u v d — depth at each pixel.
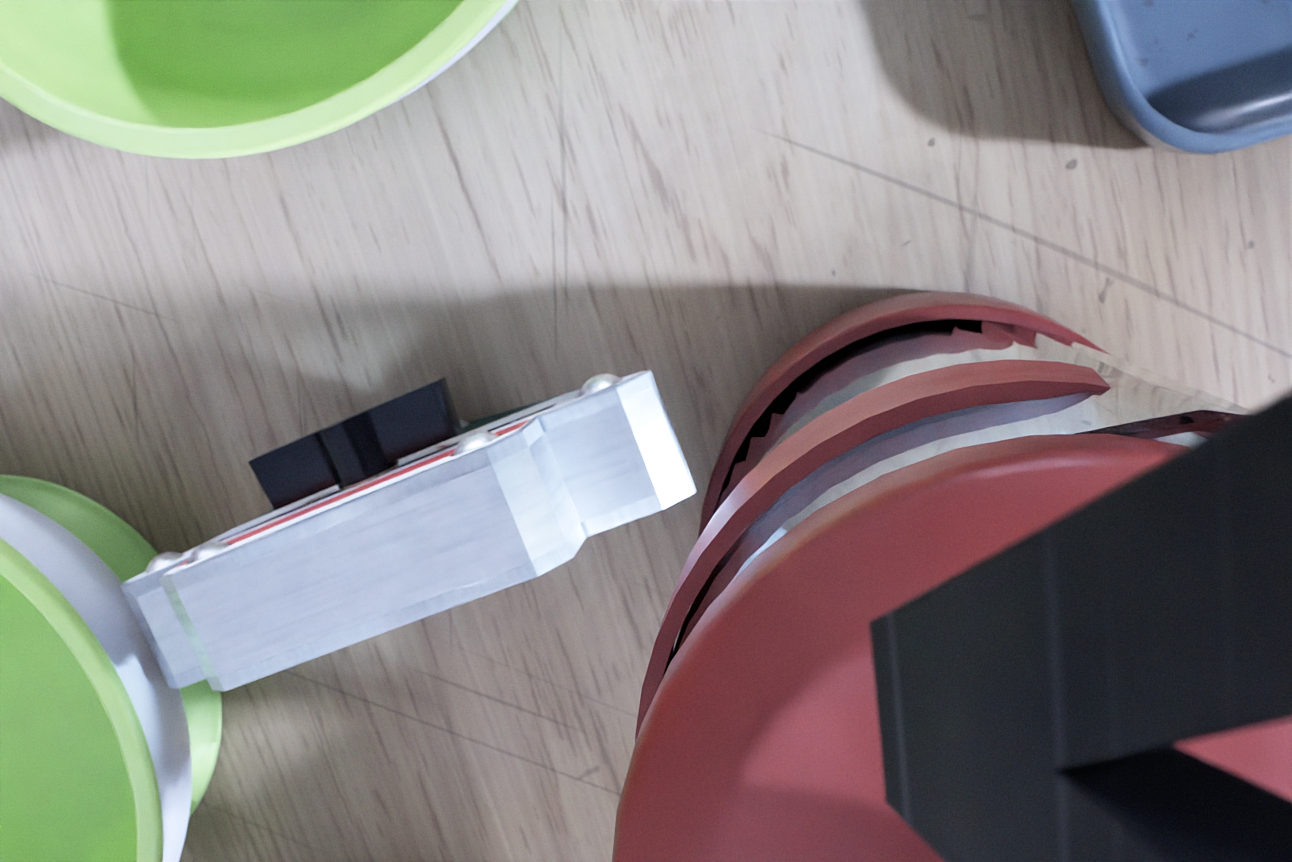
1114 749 0.053
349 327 0.314
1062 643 0.055
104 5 0.269
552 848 0.357
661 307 0.300
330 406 0.322
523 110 0.289
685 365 0.305
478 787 0.354
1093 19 0.243
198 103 0.264
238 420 0.328
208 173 0.306
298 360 0.319
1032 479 0.126
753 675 0.136
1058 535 0.053
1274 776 0.127
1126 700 0.051
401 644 0.343
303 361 0.319
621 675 0.336
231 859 0.376
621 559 0.325
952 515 0.128
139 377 0.328
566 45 0.282
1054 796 0.058
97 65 0.262
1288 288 0.274
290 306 0.315
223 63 0.272
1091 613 0.052
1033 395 0.157
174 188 0.308
